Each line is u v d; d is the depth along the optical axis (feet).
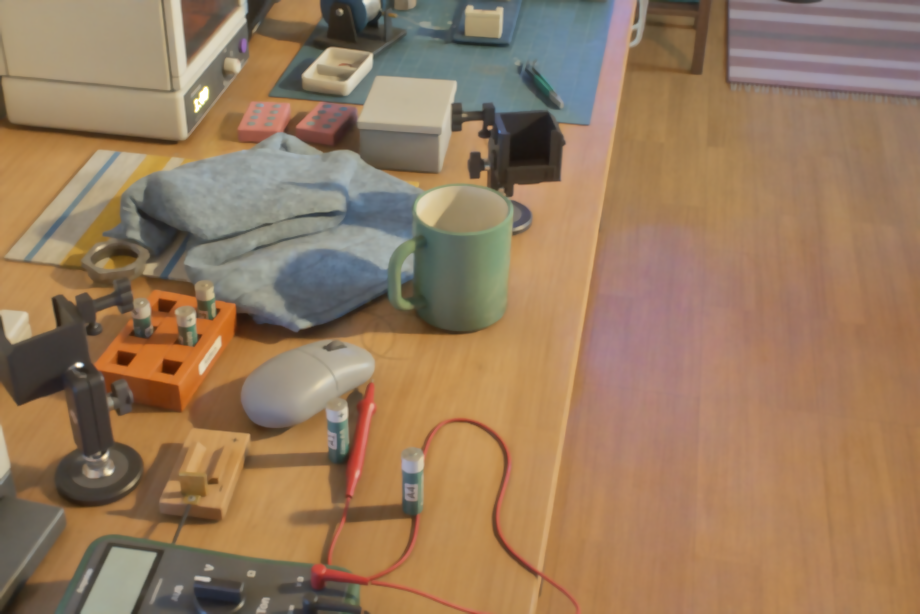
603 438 6.748
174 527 2.781
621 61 4.801
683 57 10.829
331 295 3.459
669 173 9.143
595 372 7.222
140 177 4.080
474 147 4.240
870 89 10.208
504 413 3.088
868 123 9.753
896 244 8.305
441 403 3.123
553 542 6.122
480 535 2.747
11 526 2.699
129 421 3.083
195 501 2.776
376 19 4.955
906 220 8.554
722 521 6.223
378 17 4.945
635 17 11.583
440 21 5.137
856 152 9.366
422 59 4.828
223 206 3.653
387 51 4.895
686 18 11.545
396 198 3.892
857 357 7.303
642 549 6.075
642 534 6.157
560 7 5.241
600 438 6.749
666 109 10.005
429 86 4.232
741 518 6.238
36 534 2.679
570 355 3.278
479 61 4.805
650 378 7.169
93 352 3.319
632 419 6.874
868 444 6.678
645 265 8.140
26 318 3.322
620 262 8.174
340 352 3.117
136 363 3.137
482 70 4.736
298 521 2.791
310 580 2.484
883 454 6.611
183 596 2.449
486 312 3.338
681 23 11.450
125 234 3.657
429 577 2.649
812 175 9.088
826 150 9.399
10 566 2.604
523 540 2.733
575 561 6.017
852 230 8.458
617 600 5.812
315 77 4.679
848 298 7.799
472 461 2.945
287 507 2.828
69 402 2.789
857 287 7.897
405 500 2.774
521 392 3.154
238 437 2.959
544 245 3.723
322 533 2.759
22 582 2.615
